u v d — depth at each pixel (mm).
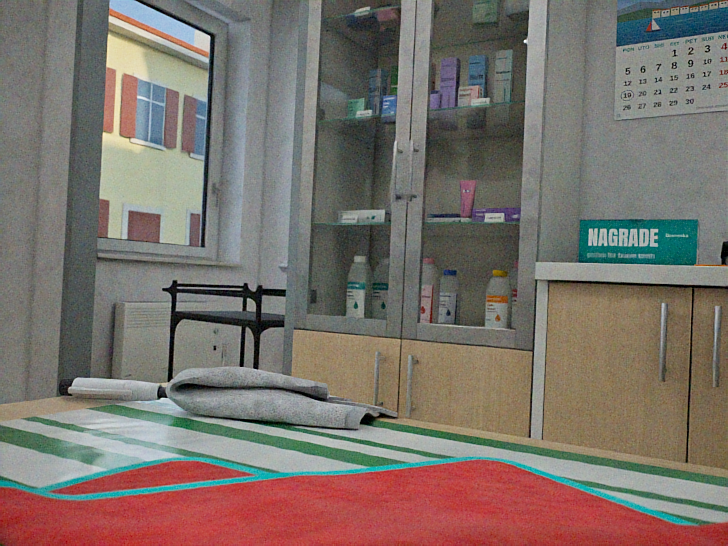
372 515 235
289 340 2369
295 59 4447
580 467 339
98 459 312
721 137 1716
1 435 349
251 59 4408
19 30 3053
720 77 1720
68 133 3051
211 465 303
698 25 1750
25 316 3121
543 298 1487
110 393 447
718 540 213
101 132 3119
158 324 3674
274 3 4555
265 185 4536
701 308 1328
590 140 1881
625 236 1558
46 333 3078
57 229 3065
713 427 1310
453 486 289
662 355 1324
